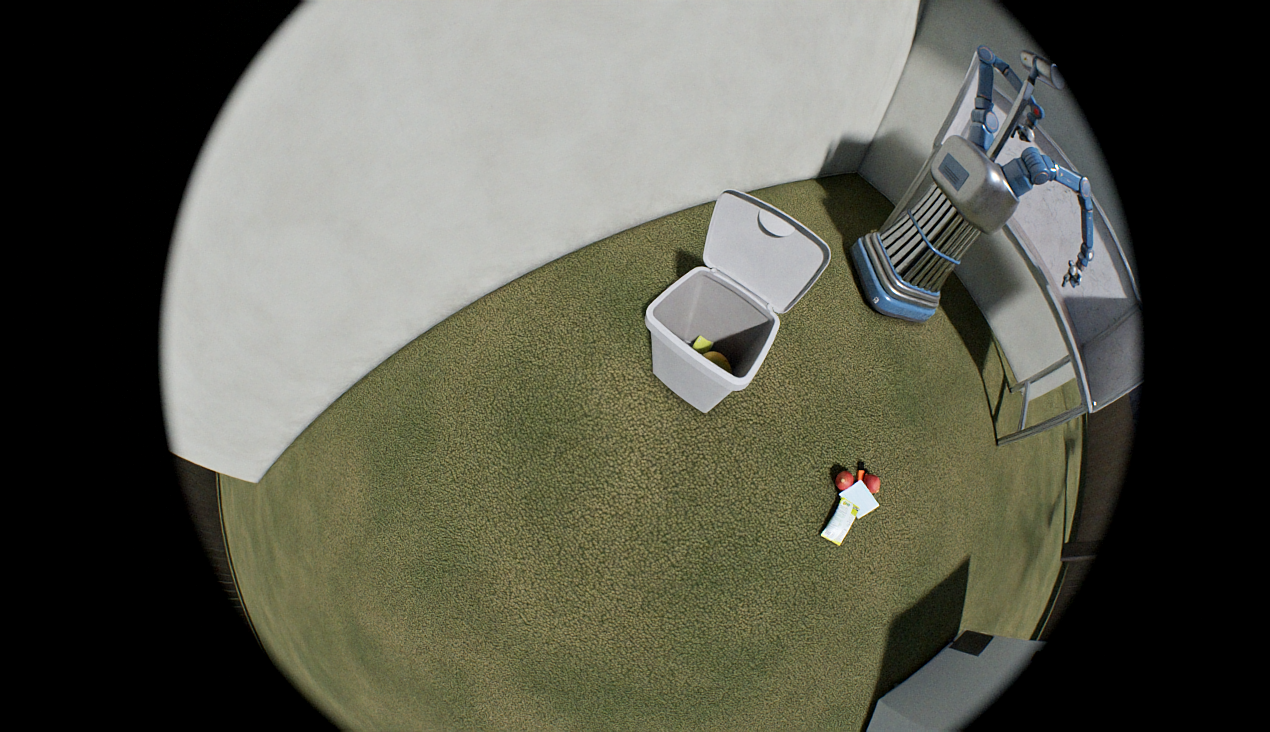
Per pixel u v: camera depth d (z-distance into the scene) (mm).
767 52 679
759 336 745
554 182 904
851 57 713
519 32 370
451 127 516
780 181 1542
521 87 534
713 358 835
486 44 355
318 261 470
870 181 1753
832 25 524
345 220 474
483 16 271
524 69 486
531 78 523
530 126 666
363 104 263
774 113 1018
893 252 983
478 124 562
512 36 372
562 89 605
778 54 693
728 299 744
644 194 1181
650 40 547
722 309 792
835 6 409
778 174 1471
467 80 422
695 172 1198
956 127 575
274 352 446
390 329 924
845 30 542
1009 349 1000
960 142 413
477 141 608
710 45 615
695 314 892
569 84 599
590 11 391
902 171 1405
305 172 249
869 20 441
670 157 1057
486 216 856
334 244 490
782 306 640
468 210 790
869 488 758
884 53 656
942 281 866
